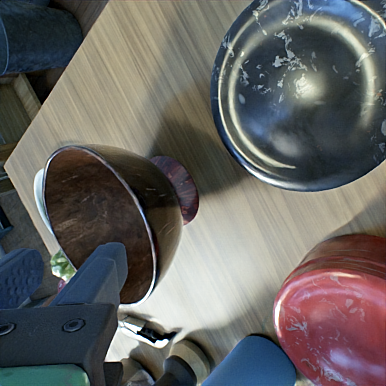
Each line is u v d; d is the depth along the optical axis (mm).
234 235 236
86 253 251
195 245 265
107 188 258
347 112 125
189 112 223
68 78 295
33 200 434
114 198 263
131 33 232
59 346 57
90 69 272
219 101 158
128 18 229
